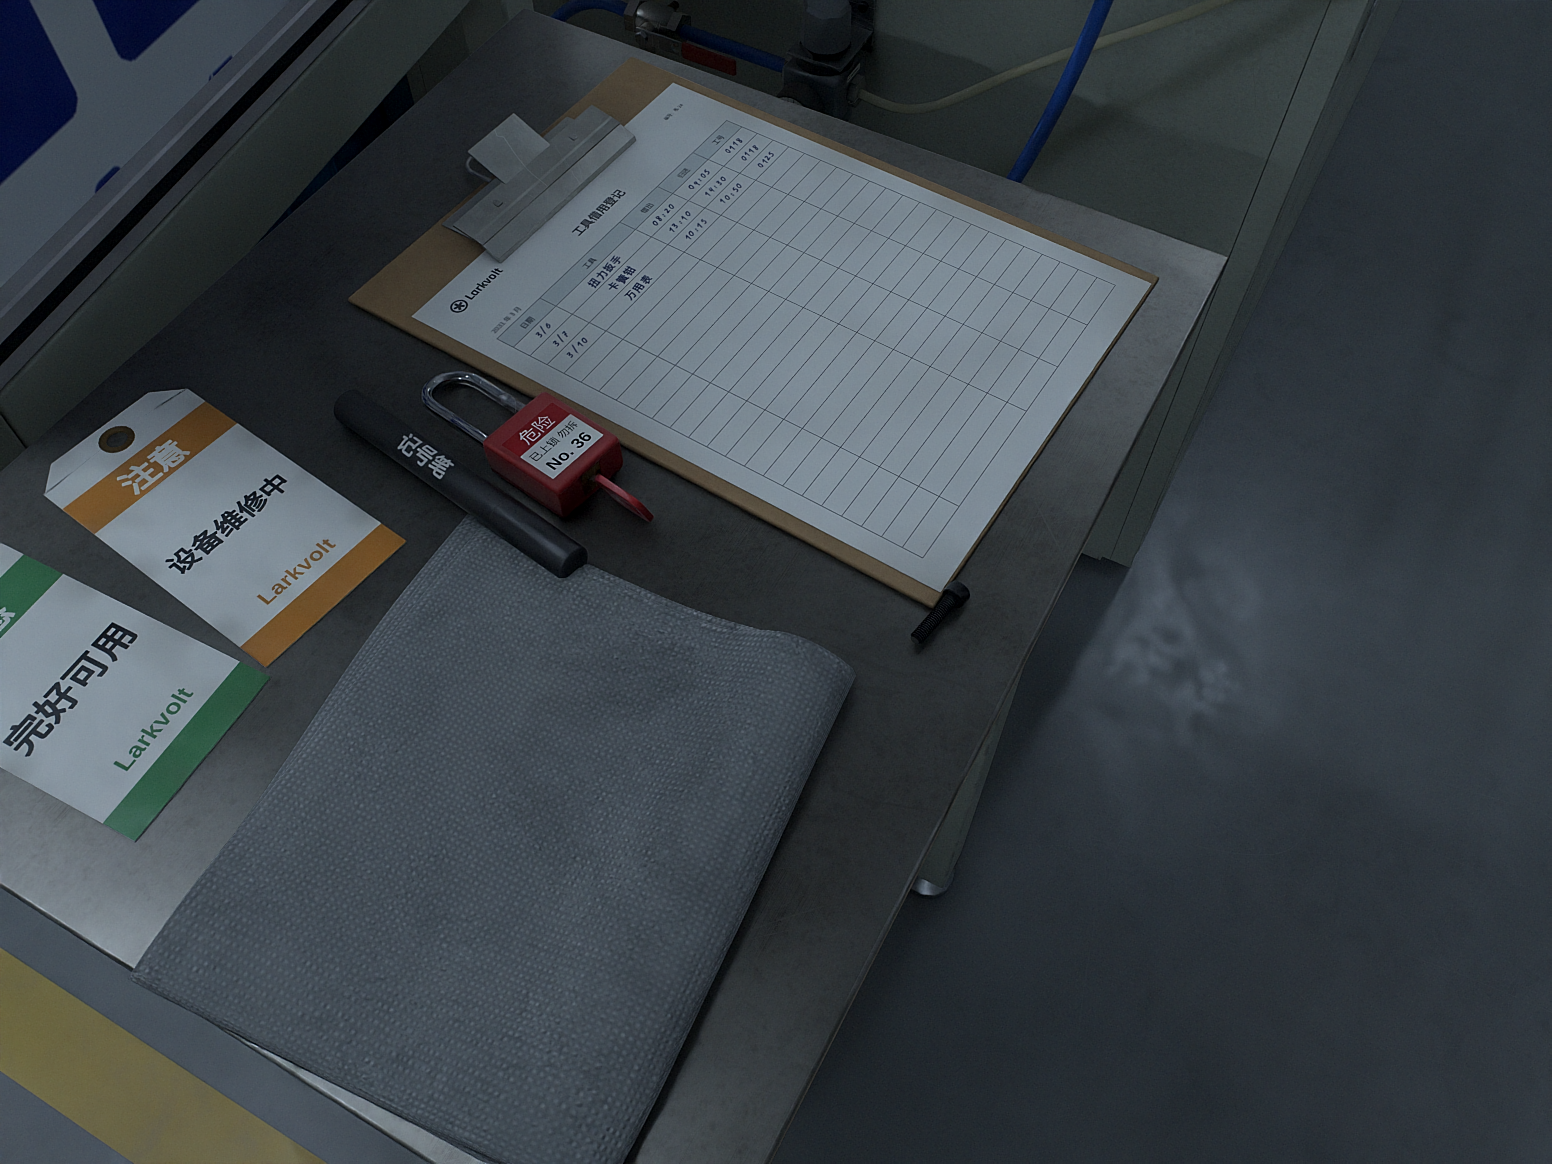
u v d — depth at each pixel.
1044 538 0.540
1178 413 1.202
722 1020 0.430
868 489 0.549
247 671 0.499
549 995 0.419
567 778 0.470
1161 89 0.968
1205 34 0.920
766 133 0.678
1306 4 0.871
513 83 0.703
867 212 0.645
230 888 0.443
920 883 1.253
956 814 1.089
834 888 0.455
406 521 0.541
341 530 0.537
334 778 0.466
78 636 0.507
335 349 0.594
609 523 0.541
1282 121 0.941
